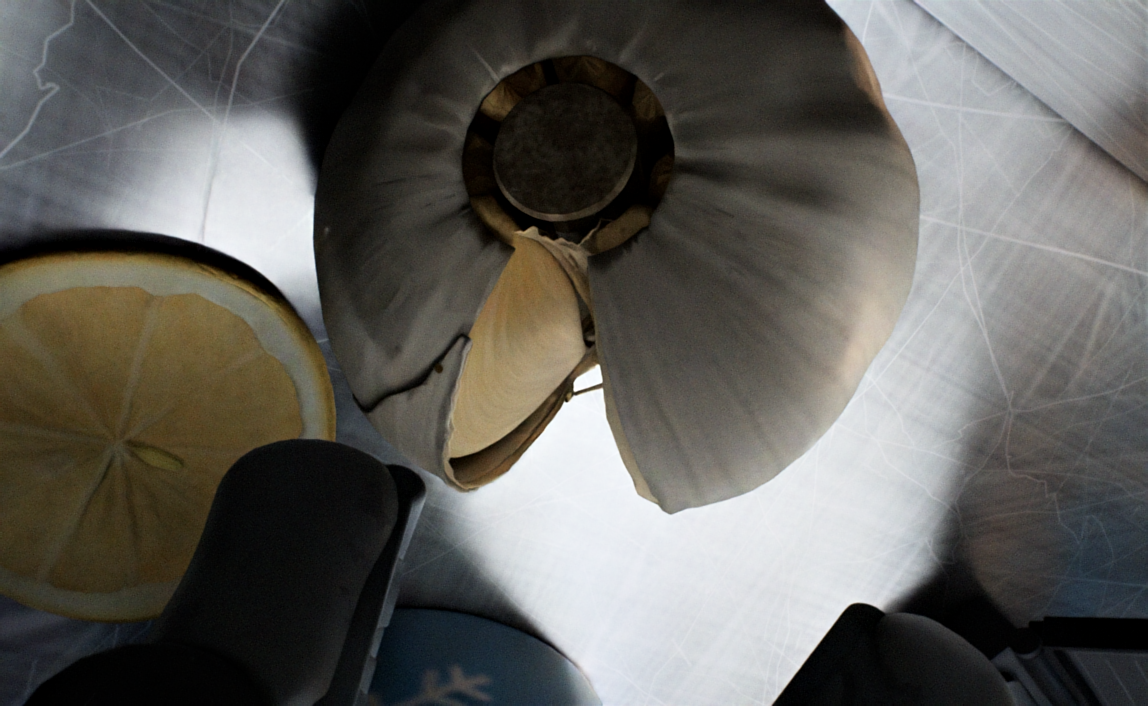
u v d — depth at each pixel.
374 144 0.093
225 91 0.116
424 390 0.092
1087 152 0.160
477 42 0.092
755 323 0.086
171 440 0.130
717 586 0.177
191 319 0.124
